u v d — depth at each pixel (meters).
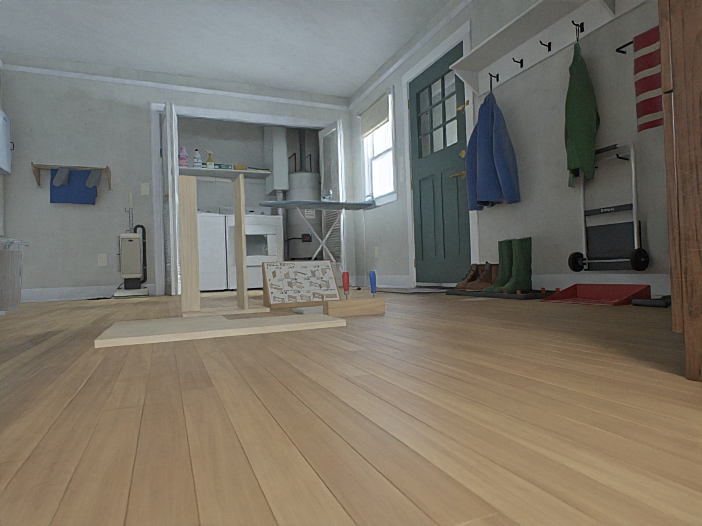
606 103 2.409
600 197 2.457
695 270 0.710
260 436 0.540
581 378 0.758
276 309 2.405
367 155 5.266
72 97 4.449
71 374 0.932
